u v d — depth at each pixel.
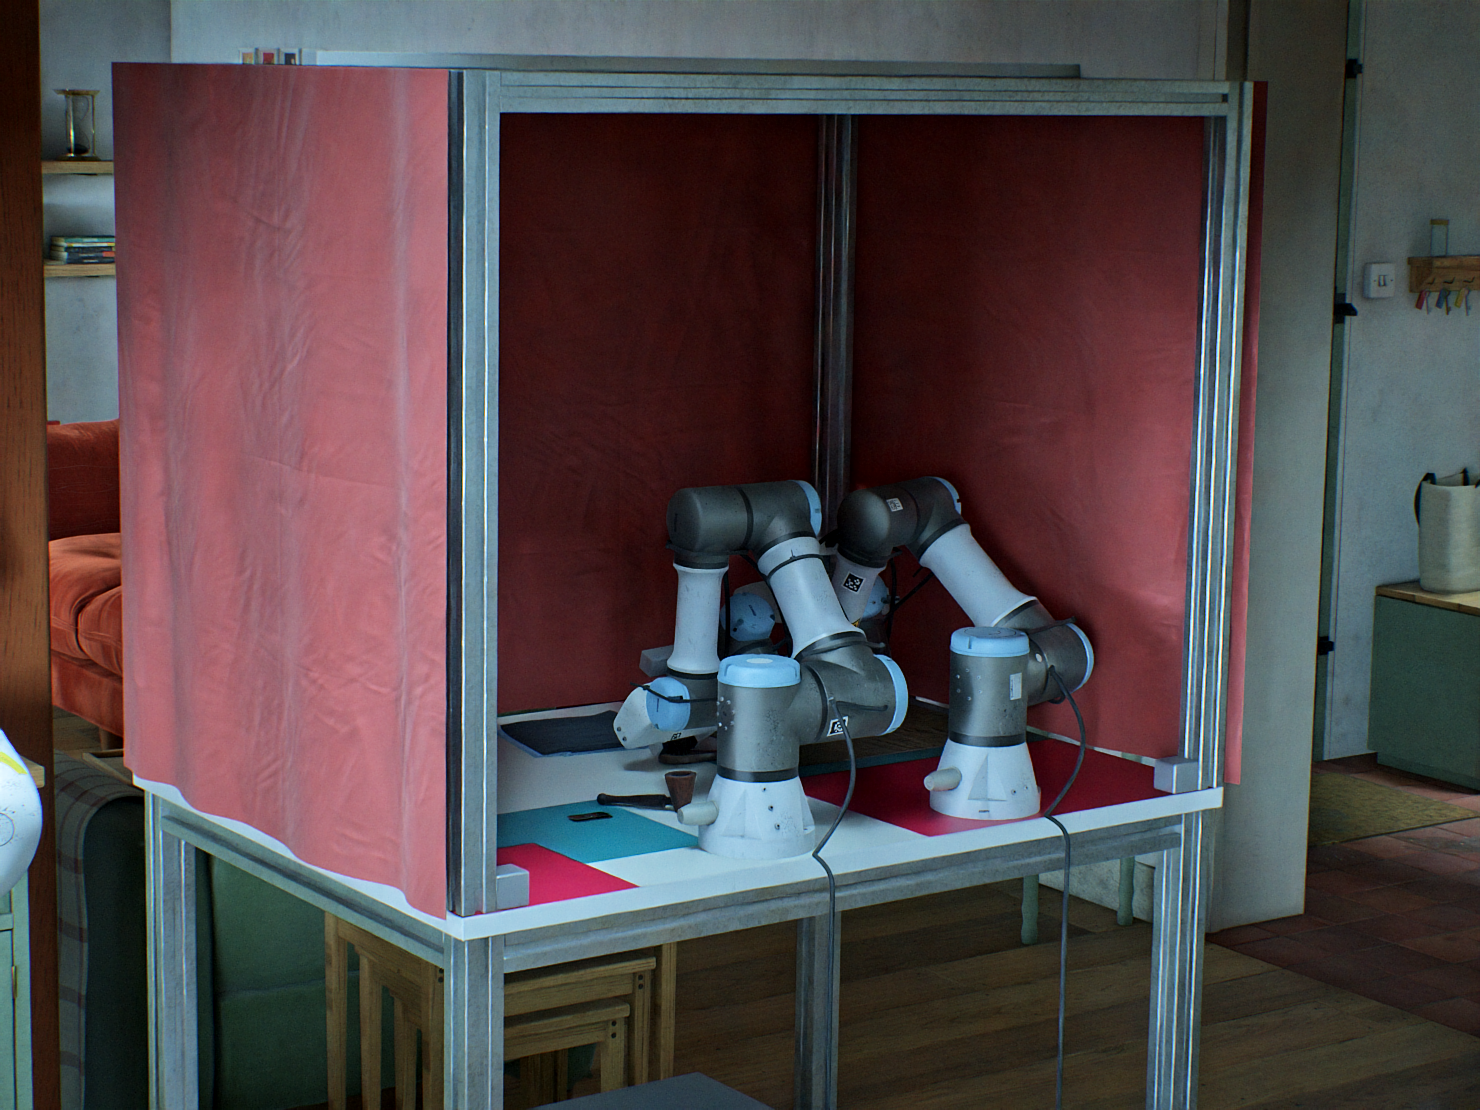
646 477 4.060
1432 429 7.773
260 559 3.296
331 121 3.077
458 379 2.953
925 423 4.071
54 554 7.769
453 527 2.991
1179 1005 3.663
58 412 9.839
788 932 6.114
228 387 3.323
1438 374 7.757
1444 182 7.670
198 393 3.363
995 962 5.933
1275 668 6.162
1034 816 3.480
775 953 5.968
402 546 3.043
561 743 3.771
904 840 3.363
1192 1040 3.685
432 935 3.106
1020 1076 5.266
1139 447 3.744
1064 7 6.248
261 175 3.220
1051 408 3.869
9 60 4.282
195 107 3.319
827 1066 3.247
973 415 3.995
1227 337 3.551
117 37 9.771
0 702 4.411
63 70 9.684
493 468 2.979
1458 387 7.806
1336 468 7.593
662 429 4.068
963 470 4.019
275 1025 4.645
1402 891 6.497
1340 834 6.956
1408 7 7.509
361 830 3.156
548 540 3.985
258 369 3.263
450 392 2.968
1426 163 7.623
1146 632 3.768
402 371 3.006
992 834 3.433
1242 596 3.620
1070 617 3.870
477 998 3.068
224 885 4.545
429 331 2.945
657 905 3.171
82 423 8.442
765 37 7.129
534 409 3.949
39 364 4.371
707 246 4.066
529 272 3.916
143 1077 4.525
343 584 3.135
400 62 3.193
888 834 3.388
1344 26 6.016
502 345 3.905
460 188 2.921
